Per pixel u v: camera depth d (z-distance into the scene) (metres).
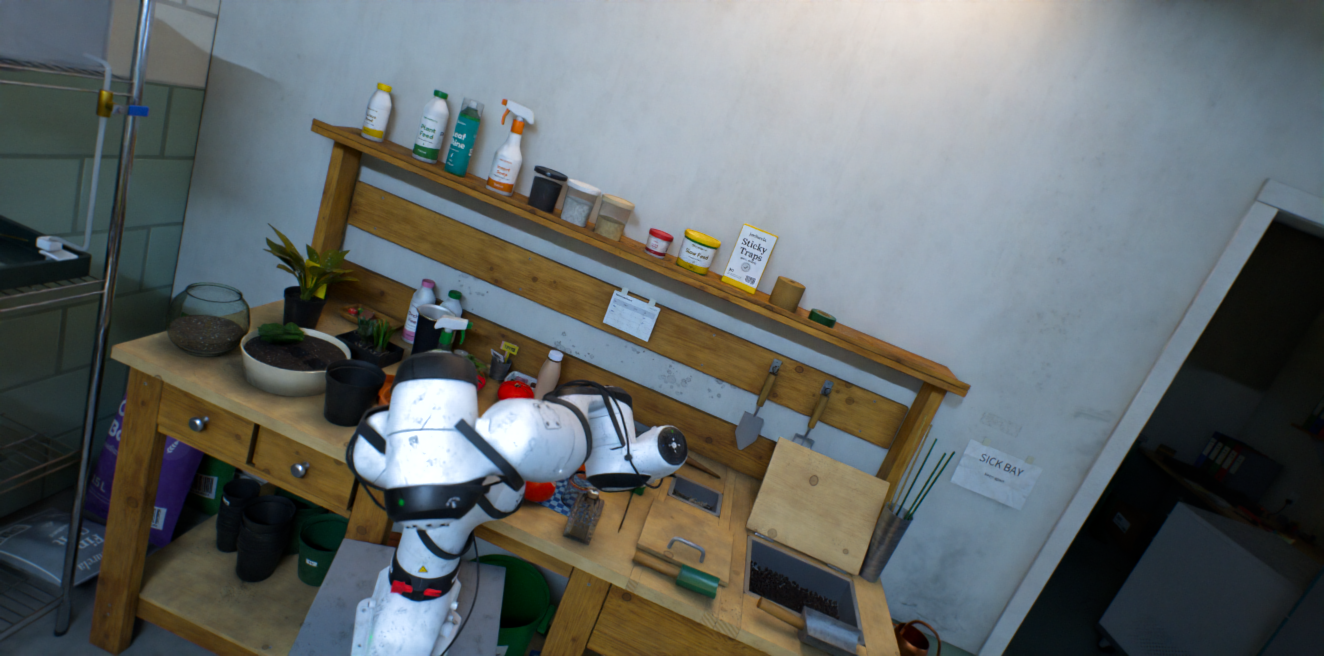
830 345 1.835
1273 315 4.951
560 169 1.859
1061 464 1.797
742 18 1.695
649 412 1.944
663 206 1.832
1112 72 1.581
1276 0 1.496
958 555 1.902
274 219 2.046
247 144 2.007
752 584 1.536
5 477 1.857
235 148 2.017
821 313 1.714
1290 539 3.778
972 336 1.766
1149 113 1.586
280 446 1.430
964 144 1.669
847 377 1.846
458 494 0.756
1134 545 4.828
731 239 1.820
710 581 1.371
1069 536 1.819
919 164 1.697
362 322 1.794
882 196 1.729
